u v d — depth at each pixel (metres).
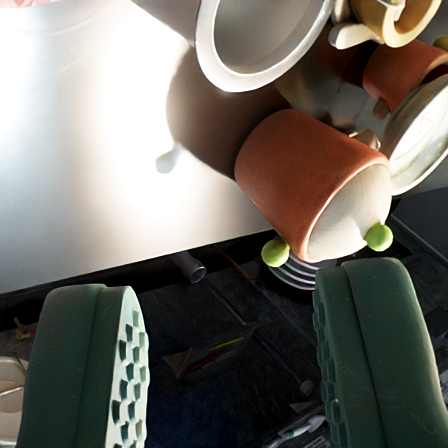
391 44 0.319
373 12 0.304
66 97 0.246
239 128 0.342
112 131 0.277
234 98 0.322
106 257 0.335
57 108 0.247
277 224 0.339
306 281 2.308
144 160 0.305
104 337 0.070
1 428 1.240
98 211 0.306
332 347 0.068
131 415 0.071
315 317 0.081
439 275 2.966
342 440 0.060
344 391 0.062
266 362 1.976
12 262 0.286
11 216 0.267
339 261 2.692
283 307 2.257
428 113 0.386
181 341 1.905
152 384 1.715
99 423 0.061
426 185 0.632
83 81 0.247
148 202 0.330
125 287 0.078
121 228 0.328
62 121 0.253
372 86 0.390
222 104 0.319
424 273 2.919
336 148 0.323
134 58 0.258
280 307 2.188
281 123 0.342
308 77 0.356
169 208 0.346
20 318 1.854
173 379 1.762
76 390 0.064
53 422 0.062
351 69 0.382
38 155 0.256
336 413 0.065
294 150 0.329
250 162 0.345
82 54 0.238
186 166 0.332
